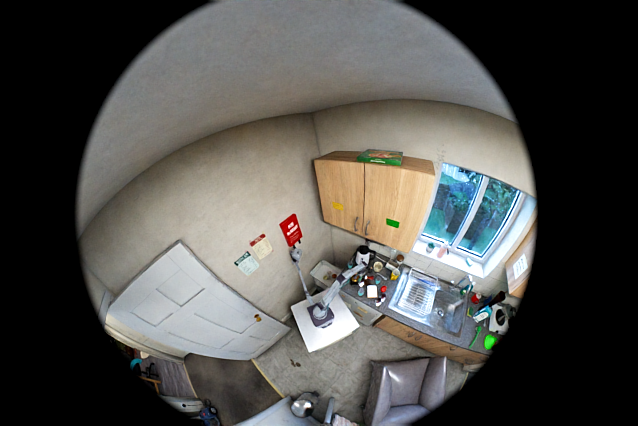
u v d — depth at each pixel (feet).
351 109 2.638
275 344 4.676
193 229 2.135
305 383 2.990
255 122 2.428
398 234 2.586
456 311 2.009
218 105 0.850
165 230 1.692
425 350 2.616
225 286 2.403
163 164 1.423
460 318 1.641
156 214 1.513
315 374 3.305
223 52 0.256
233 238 2.870
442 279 2.858
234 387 2.606
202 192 2.121
